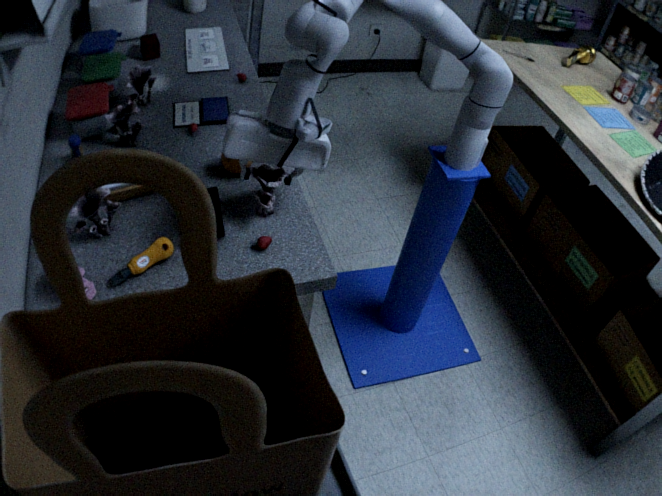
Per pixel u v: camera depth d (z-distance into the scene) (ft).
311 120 2.851
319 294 6.488
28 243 2.565
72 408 0.762
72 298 1.336
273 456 1.320
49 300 2.363
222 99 3.902
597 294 6.035
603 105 5.891
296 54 9.755
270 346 2.004
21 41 2.032
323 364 5.803
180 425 2.250
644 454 5.716
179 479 1.218
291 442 1.279
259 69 9.647
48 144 3.179
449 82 10.800
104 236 2.765
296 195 3.376
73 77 3.821
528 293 7.293
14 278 2.198
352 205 7.756
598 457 5.599
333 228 7.340
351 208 7.707
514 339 6.656
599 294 6.005
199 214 1.329
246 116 2.799
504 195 7.491
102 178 1.099
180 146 3.468
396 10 3.430
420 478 5.061
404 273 5.559
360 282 6.720
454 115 10.271
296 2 8.857
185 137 3.548
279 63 9.739
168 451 2.172
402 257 5.506
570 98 5.756
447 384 5.972
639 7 9.784
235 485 1.421
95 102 3.229
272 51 9.472
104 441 2.090
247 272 2.854
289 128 2.812
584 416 5.998
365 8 9.550
